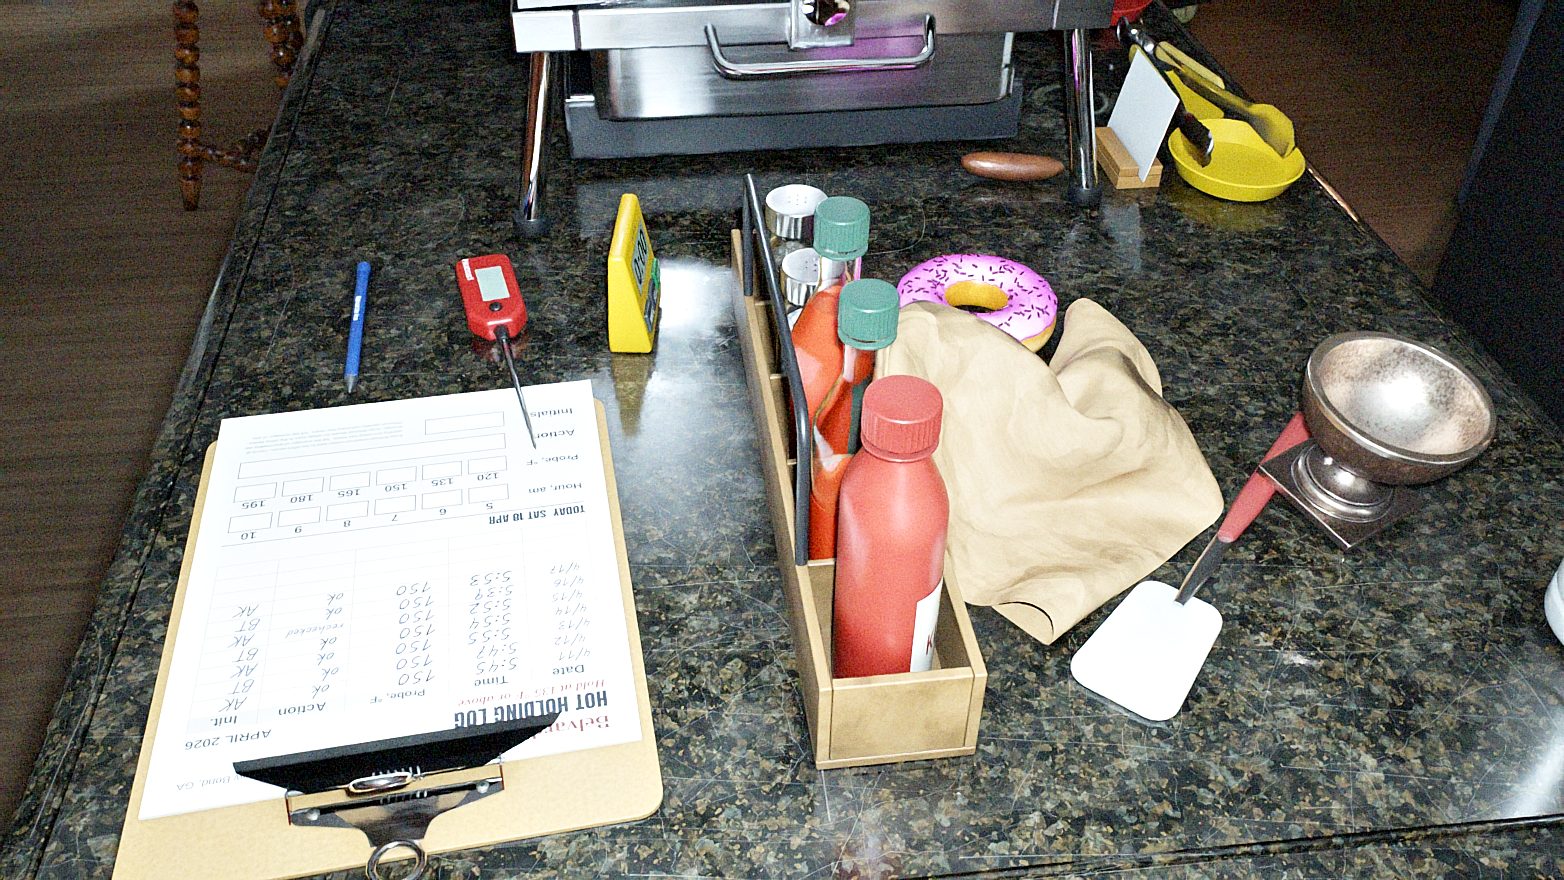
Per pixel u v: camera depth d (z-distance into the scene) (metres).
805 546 0.614
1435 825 0.581
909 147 1.073
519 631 0.656
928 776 0.597
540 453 0.762
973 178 1.033
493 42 1.226
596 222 0.976
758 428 0.766
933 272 0.863
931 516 0.535
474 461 0.756
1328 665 0.651
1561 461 0.773
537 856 0.564
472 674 0.634
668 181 1.025
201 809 0.577
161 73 3.296
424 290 0.903
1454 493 0.750
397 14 1.274
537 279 0.915
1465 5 3.706
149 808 0.576
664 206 0.995
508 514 0.722
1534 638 0.666
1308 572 0.700
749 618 0.671
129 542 0.720
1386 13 3.663
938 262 0.871
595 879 0.556
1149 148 1.003
